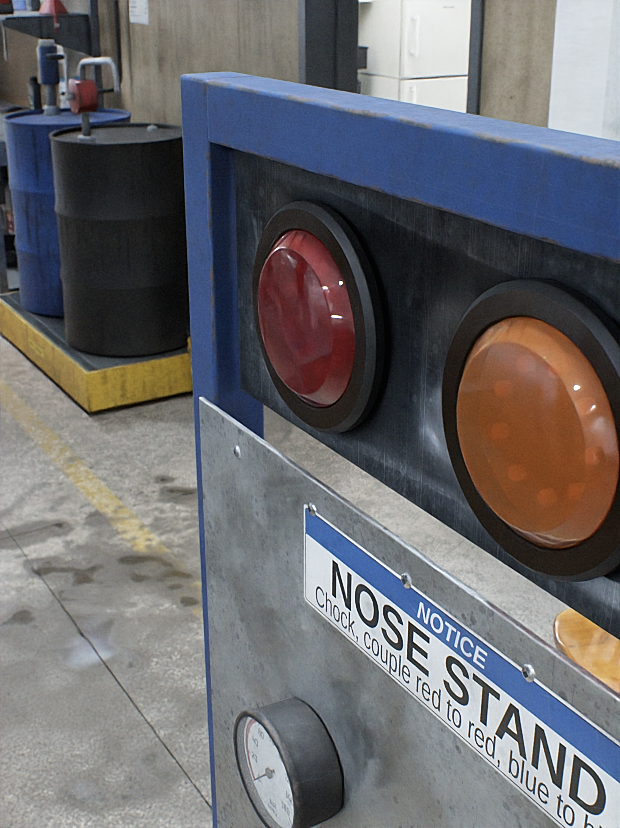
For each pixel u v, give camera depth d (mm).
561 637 2289
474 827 600
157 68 5031
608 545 475
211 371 789
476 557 3478
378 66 6607
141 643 3043
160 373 4613
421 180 534
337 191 632
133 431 4401
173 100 4951
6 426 4449
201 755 2614
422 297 581
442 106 6610
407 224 580
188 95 734
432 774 627
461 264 548
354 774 712
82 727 2708
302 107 614
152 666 2944
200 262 769
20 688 2852
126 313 4527
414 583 604
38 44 6374
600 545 479
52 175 4860
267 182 700
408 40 6339
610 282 463
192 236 772
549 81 2927
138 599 3252
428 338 584
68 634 3083
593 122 3044
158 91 5070
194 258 776
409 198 546
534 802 546
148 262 4475
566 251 482
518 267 512
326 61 3966
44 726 2711
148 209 4399
